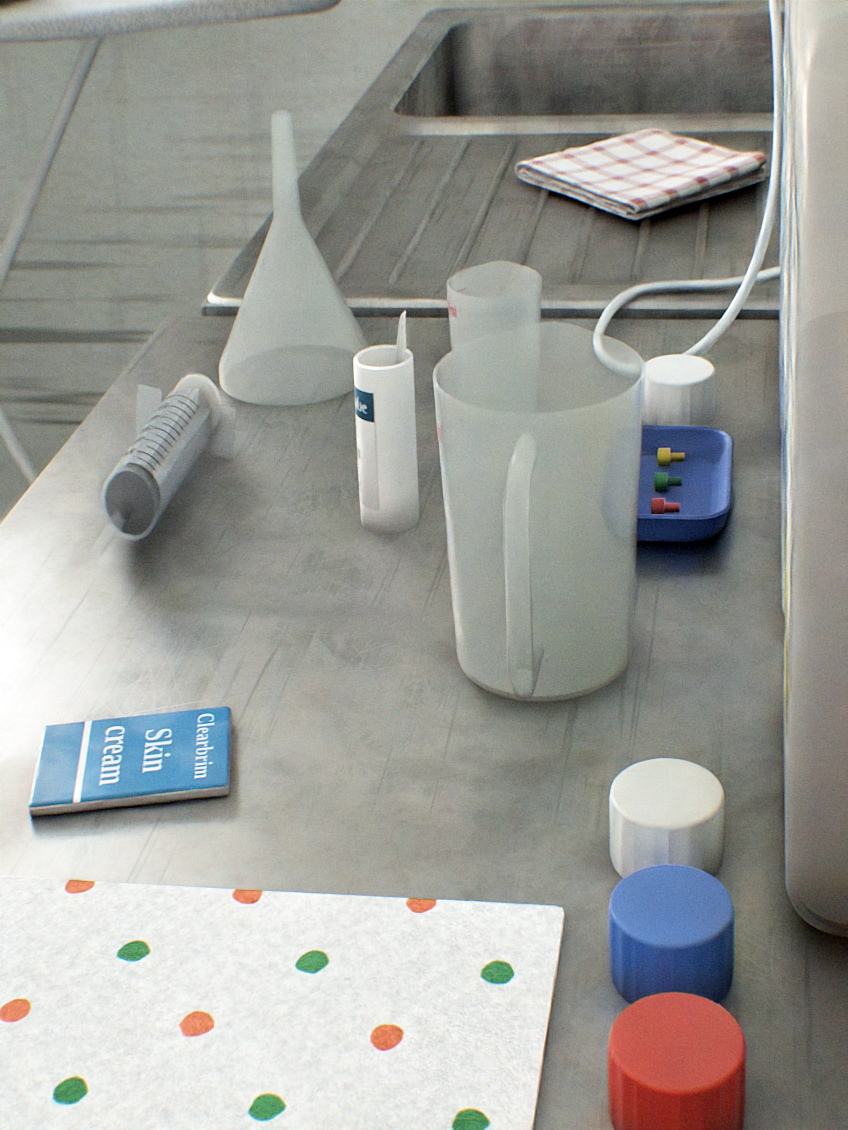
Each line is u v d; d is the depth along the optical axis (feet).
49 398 10.339
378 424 3.148
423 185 5.129
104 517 3.324
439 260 4.545
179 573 3.114
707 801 2.297
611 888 2.298
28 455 9.234
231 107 9.670
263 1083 2.013
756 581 2.975
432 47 6.581
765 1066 2.009
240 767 2.584
